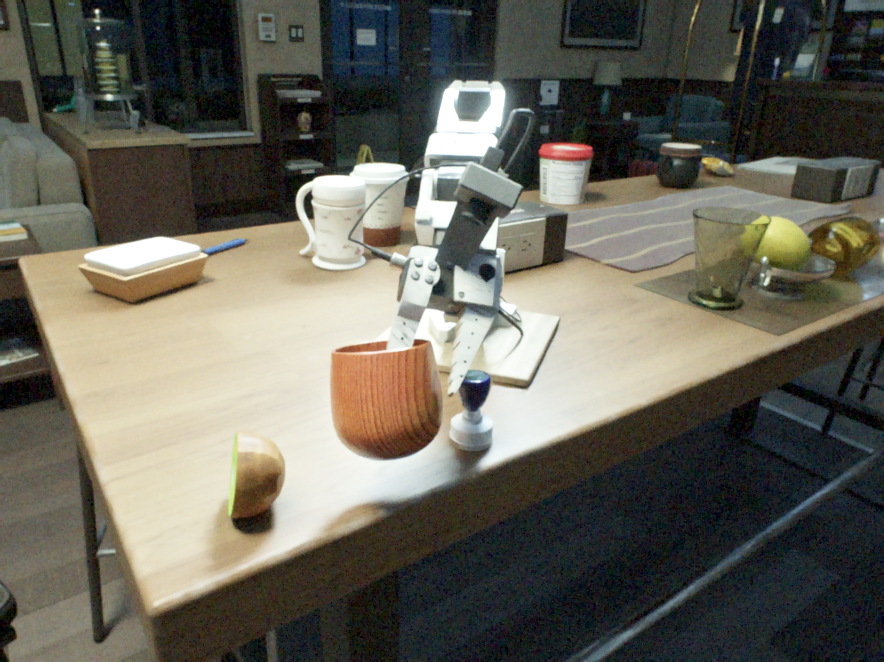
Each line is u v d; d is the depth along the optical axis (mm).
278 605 417
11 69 4016
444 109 558
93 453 506
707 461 2120
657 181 1662
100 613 1407
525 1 6047
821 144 4116
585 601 1565
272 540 419
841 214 1334
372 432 409
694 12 4831
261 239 1080
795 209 1373
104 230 2789
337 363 420
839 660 1425
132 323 742
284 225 1169
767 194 1531
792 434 2283
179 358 661
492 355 661
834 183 1429
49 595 1548
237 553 407
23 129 3552
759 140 4431
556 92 6505
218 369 640
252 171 5077
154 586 381
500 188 382
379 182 993
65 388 608
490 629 1483
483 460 506
